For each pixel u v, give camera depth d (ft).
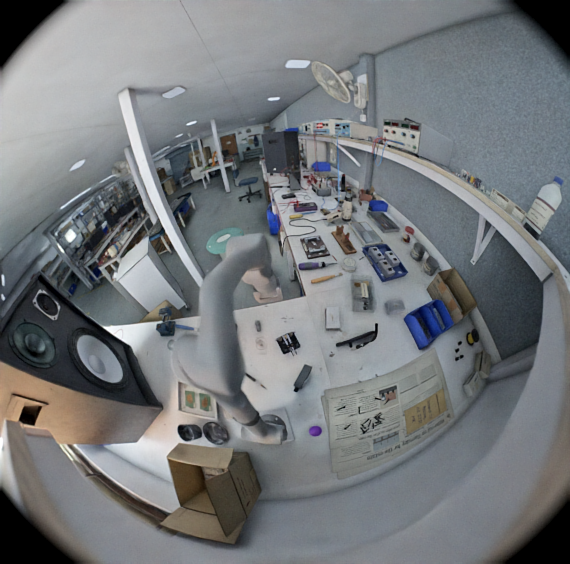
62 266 6.029
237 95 3.955
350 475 0.709
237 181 15.341
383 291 2.281
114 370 0.940
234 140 21.648
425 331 1.703
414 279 2.353
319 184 4.305
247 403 0.643
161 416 1.157
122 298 6.147
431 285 2.045
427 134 0.947
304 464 0.906
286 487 0.678
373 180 3.954
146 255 3.411
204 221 9.900
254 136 21.810
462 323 1.625
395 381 1.416
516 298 0.636
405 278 2.388
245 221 9.074
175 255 7.863
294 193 4.714
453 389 1.045
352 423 1.188
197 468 0.701
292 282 6.017
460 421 0.641
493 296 1.104
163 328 1.876
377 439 0.976
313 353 1.834
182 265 7.219
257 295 1.666
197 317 2.236
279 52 1.119
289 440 1.124
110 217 8.074
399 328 1.870
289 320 2.142
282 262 6.688
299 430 1.225
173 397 1.399
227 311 0.547
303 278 2.565
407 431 0.923
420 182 2.289
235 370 0.474
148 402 1.124
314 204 3.896
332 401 1.408
